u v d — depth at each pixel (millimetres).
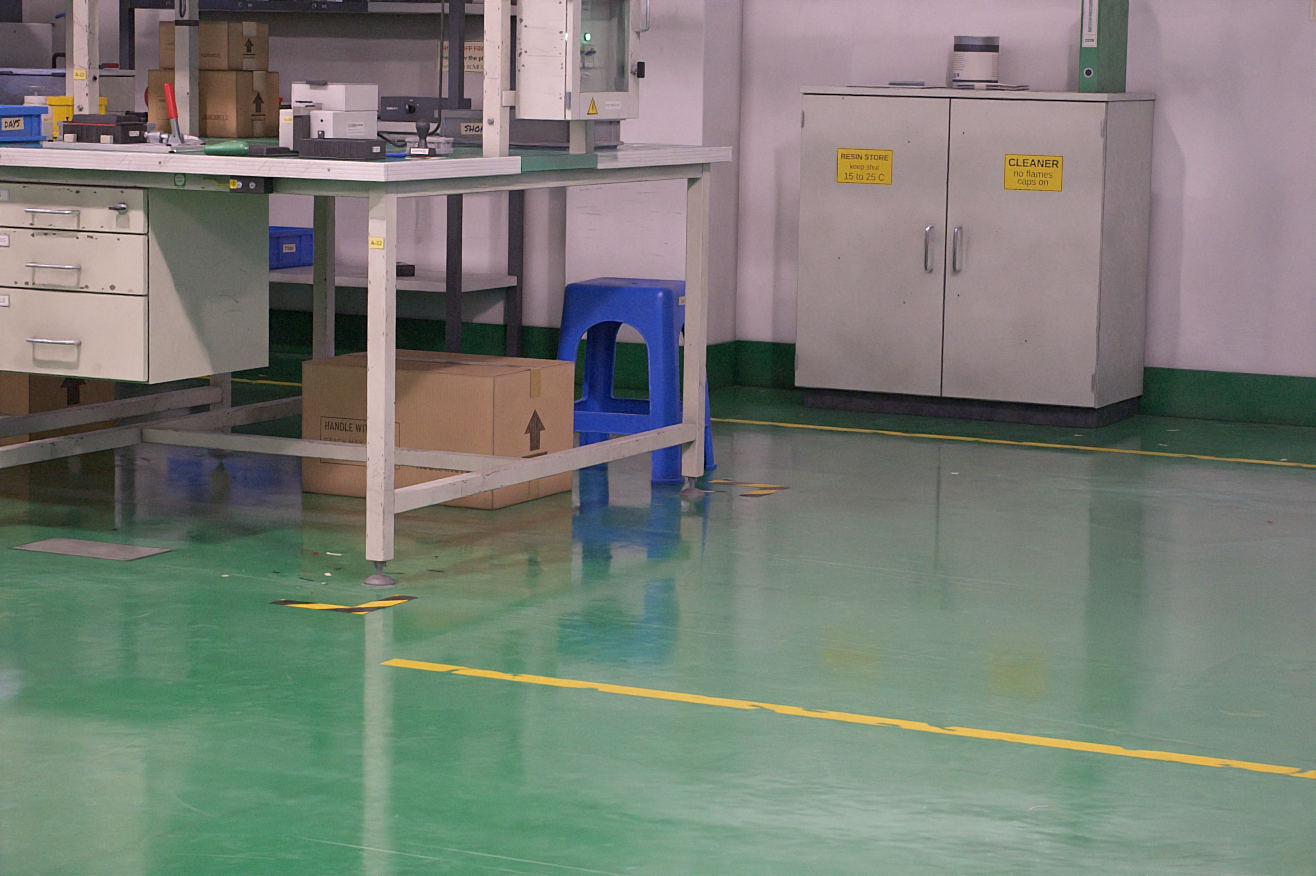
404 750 4468
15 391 7370
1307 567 6234
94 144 6033
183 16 6299
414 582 5857
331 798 4177
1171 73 8693
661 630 5425
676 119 9092
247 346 6327
